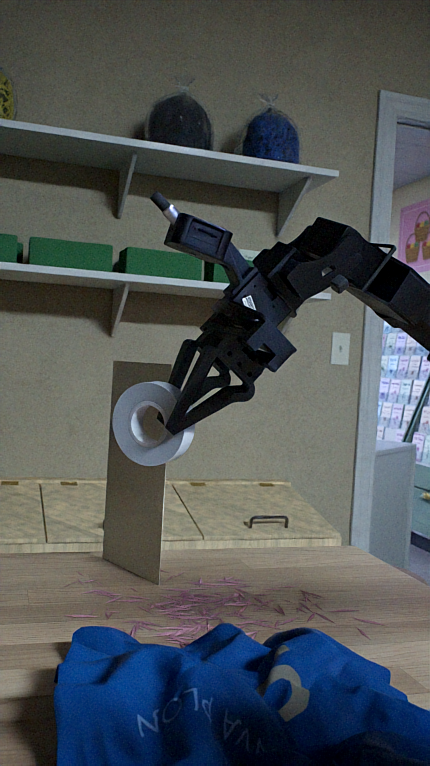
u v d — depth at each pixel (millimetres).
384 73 2520
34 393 2206
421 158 4986
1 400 2178
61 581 681
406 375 5128
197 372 557
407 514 3710
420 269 5433
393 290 617
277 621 605
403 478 3625
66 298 2223
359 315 2530
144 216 2286
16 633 548
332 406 2514
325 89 2455
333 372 2509
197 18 2310
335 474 2528
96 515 1962
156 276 2039
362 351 2528
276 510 2153
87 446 2262
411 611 654
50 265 1952
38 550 1787
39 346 2205
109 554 758
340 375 2518
